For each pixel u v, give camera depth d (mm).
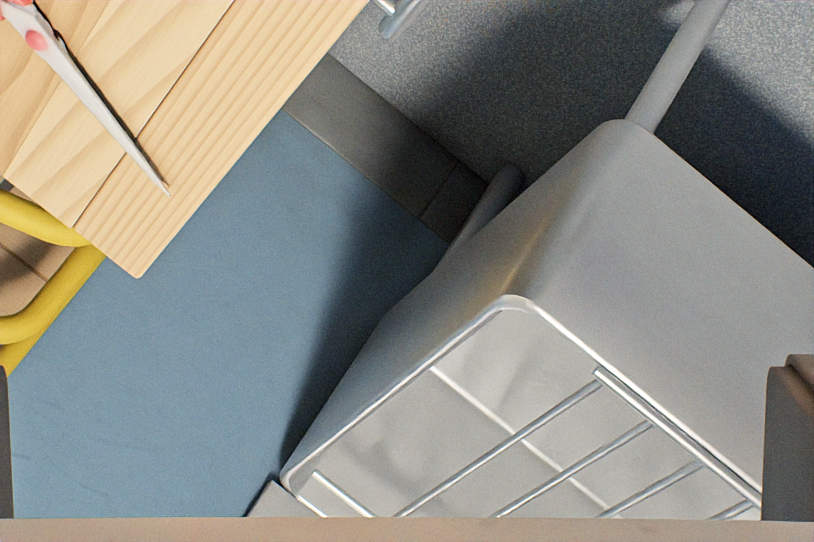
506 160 1944
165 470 1664
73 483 1617
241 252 1800
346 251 1859
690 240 1444
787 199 1796
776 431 187
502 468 1820
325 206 1870
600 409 1752
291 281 1813
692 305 1416
